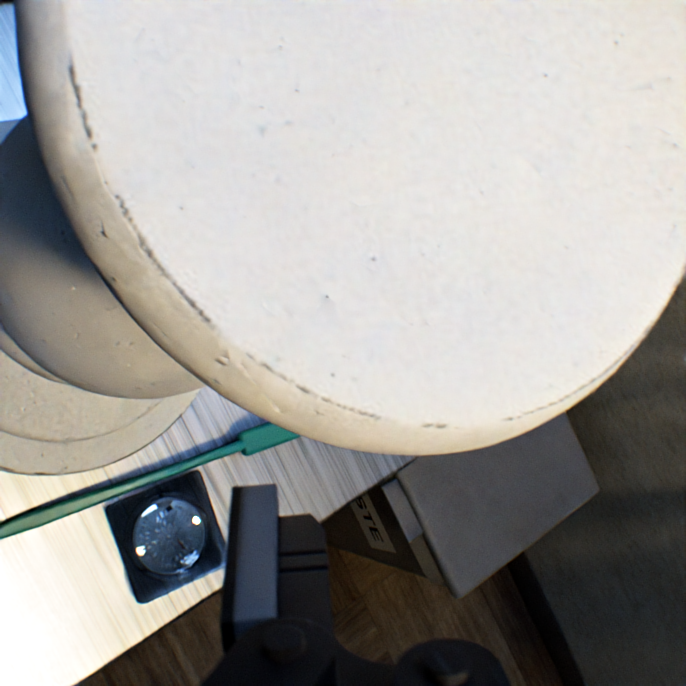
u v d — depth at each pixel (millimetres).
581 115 220
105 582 509
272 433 537
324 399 183
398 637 1551
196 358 180
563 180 216
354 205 193
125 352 324
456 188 203
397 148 198
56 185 175
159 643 1387
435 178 201
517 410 201
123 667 1362
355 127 194
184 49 178
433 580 1230
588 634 1557
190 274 173
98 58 168
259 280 179
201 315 174
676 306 1119
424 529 1182
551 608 1608
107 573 510
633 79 225
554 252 212
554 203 214
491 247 206
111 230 171
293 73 189
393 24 200
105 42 169
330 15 194
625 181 222
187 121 177
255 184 183
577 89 220
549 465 1266
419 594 1574
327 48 193
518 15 214
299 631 121
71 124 168
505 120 210
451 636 1593
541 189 213
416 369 192
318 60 192
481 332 201
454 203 203
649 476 1281
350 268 190
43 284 317
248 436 532
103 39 169
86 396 466
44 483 500
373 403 186
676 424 1201
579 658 1609
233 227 179
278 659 118
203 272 174
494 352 201
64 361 339
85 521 507
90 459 489
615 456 1316
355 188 193
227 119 182
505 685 113
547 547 1538
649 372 1198
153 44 175
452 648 117
